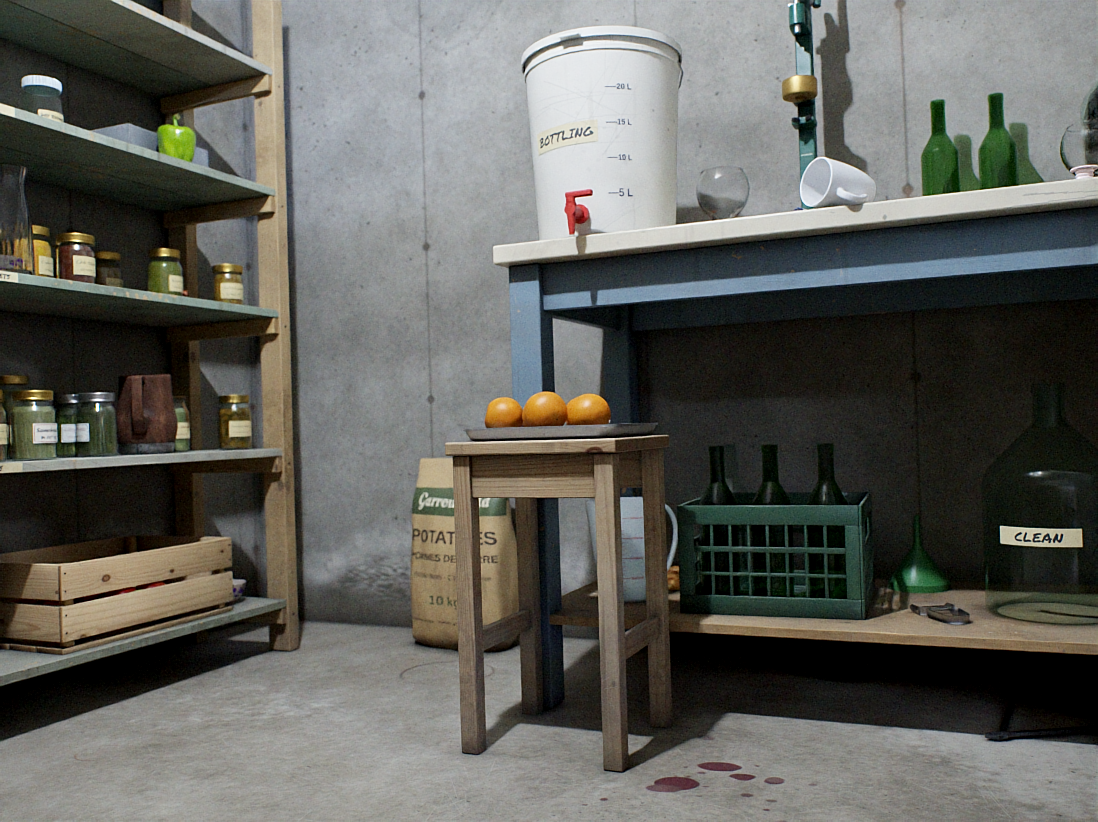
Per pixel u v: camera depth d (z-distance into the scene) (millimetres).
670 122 1848
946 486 2100
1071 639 1508
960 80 2088
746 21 2276
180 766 1585
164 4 2564
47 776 1555
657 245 1729
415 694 1978
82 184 2235
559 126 1812
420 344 2636
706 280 1741
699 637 2322
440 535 2377
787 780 1441
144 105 2512
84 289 1885
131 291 1990
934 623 1658
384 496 2683
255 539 2839
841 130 2189
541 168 1861
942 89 2103
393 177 2672
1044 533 1617
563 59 1799
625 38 1781
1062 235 1511
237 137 2827
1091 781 1394
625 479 1744
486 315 2555
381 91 2688
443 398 2607
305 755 1623
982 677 1964
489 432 1607
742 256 1715
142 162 2073
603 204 1788
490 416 1678
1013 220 1539
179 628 2076
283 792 1457
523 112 2511
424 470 2513
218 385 2723
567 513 2461
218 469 2463
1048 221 1519
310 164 2785
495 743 1655
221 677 2165
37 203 2215
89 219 2344
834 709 1784
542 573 1850
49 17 2040
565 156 1809
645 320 2312
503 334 2534
